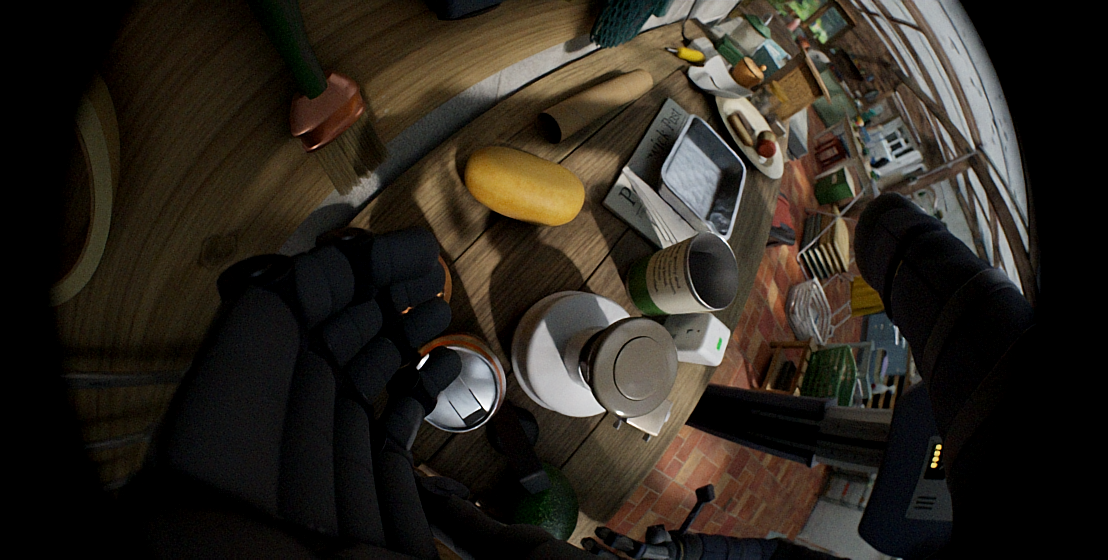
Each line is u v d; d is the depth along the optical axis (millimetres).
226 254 126
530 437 246
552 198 248
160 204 51
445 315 92
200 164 70
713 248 256
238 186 109
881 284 91
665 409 275
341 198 251
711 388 747
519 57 281
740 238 396
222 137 77
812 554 155
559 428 273
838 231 1523
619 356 147
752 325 1513
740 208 411
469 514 57
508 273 291
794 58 422
